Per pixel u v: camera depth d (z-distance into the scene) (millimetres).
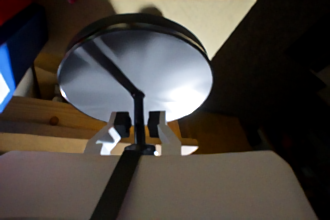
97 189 76
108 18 101
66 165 86
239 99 1838
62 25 231
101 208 63
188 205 70
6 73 149
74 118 291
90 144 106
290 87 1801
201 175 80
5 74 147
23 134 215
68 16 222
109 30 93
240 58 1306
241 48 1217
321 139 2981
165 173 82
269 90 1782
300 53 1339
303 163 2896
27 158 90
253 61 1354
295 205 65
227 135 1735
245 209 66
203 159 86
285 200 67
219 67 1363
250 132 2417
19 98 260
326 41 1262
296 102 2167
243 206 67
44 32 222
